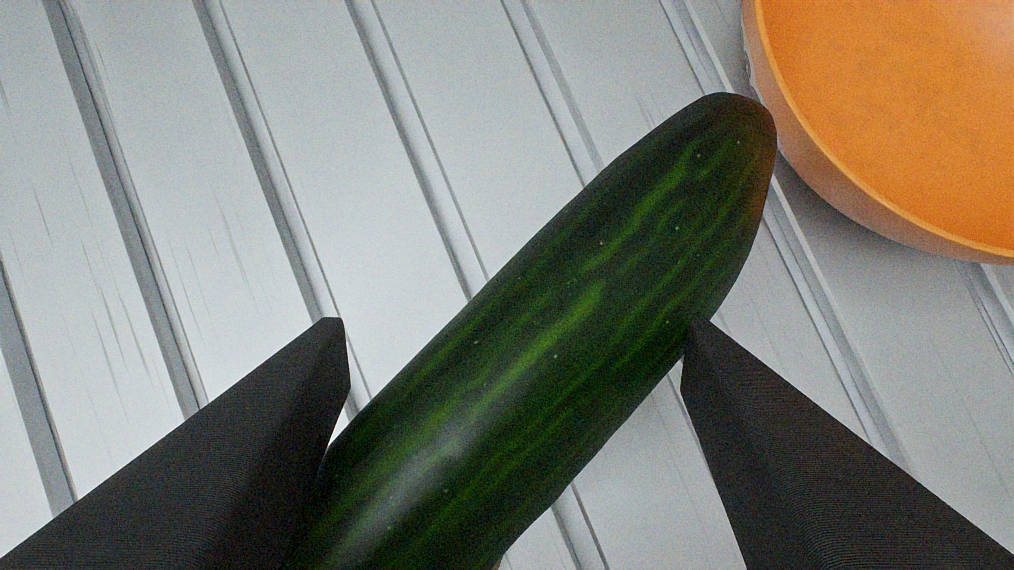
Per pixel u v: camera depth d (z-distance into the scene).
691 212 0.123
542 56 0.275
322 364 0.112
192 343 0.253
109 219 0.261
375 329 0.252
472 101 0.261
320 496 0.108
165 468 0.084
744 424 0.095
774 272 0.249
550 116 0.259
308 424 0.104
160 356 0.253
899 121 0.248
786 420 0.094
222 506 0.078
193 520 0.075
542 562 0.239
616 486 0.241
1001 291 0.245
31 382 0.262
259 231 0.258
